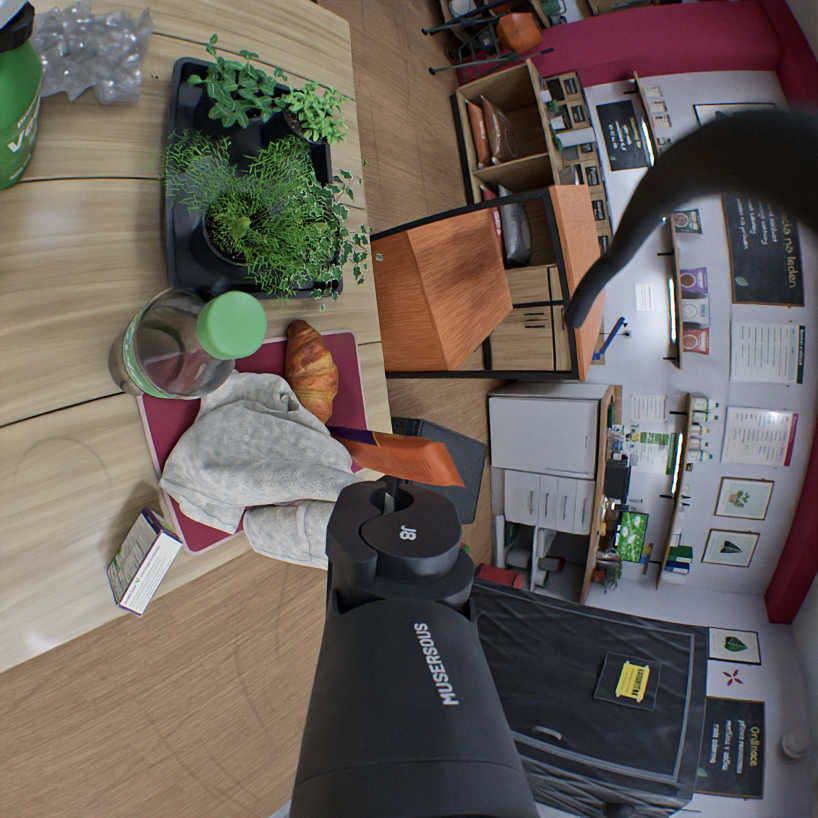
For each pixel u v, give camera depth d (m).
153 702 0.788
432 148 1.935
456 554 0.151
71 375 0.231
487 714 0.073
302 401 0.415
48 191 0.178
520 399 2.452
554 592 2.734
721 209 1.628
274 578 1.253
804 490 1.594
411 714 0.067
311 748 0.063
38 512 0.203
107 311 0.253
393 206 1.683
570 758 0.977
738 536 2.024
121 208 0.243
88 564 0.239
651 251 2.057
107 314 0.253
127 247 0.258
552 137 1.800
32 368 0.199
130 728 0.690
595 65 1.561
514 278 2.212
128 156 0.232
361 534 0.146
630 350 2.363
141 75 0.207
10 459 0.183
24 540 0.188
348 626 0.108
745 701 1.160
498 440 2.628
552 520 2.501
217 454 0.305
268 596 1.227
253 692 1.131
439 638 0.098
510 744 0.066
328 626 0.118
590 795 0.882
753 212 1.470
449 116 2.087
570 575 2.903
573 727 1.135
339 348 0.495
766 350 1.683
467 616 0.142
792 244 1.349
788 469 1.706
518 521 2.689
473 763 0.054
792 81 0.754
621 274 2.249
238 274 0.362
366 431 0.437
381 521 0.160
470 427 2.476
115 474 0.269
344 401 0.510
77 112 0.171
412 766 0.052
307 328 0.419
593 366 2.577
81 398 0.240
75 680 0.590
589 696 1.278
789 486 1.710
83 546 0.237
